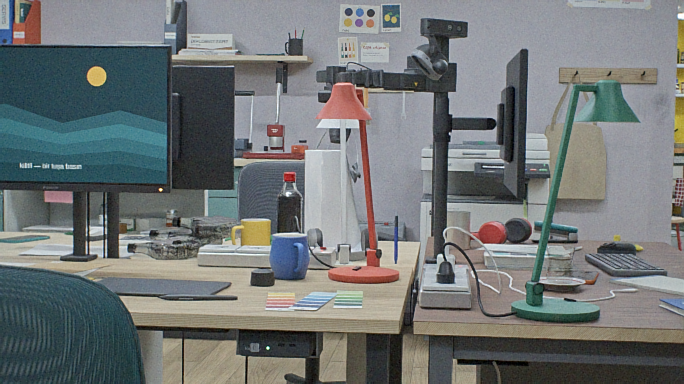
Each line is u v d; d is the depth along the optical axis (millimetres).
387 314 1875
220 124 2770
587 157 5513
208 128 2774
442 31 3348
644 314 1912
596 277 2338
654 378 2696
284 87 5703
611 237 5600
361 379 2896
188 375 4519
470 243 3033
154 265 2474
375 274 2247
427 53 3312
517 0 5570
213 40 5573
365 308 1934
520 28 5577
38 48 2344
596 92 1888
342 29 5665
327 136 5713
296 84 5712
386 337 1857
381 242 3209
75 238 2537
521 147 2287
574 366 2714
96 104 2340
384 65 5659
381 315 1865
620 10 5521
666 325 1807
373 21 5648
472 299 2051
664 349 1806
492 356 1836
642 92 5537
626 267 2426
